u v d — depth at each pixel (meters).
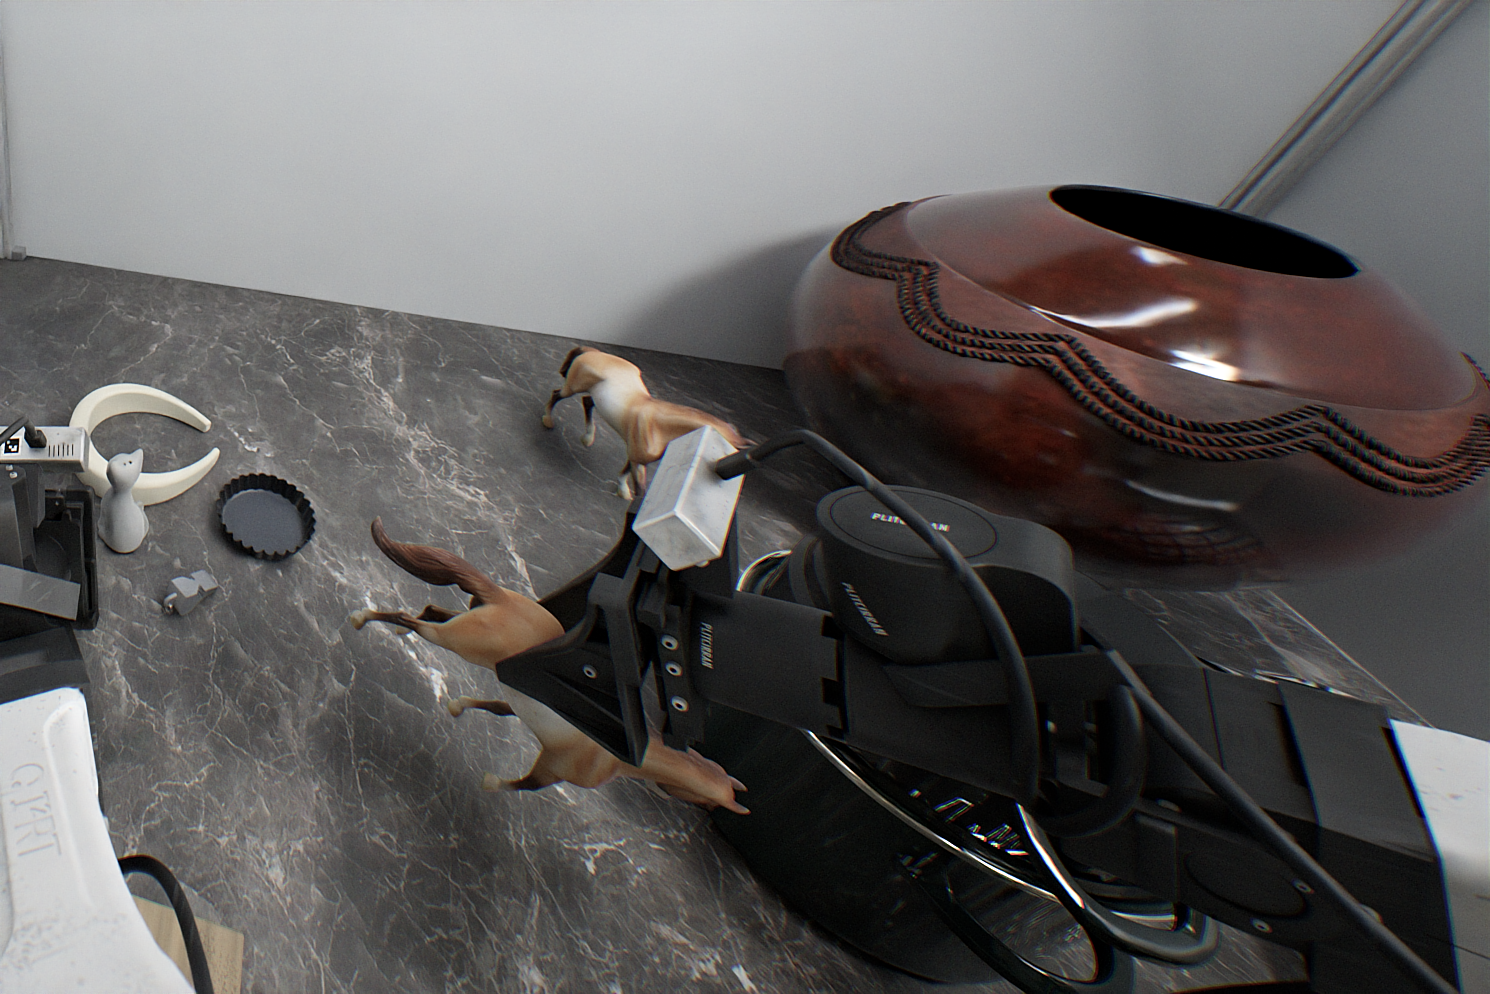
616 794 0.546
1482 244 0.599
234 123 0.982
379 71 0.900
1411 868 0.224
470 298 1.021
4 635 0.397
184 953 0.456
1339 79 0.679
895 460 0.648
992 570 0.286
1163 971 0.465
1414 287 0.631
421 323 1.037
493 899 0.493
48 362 0.960
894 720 0.319
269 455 0.826
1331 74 0.681
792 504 0.773
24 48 1.006
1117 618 0.413
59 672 0.330
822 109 0.800
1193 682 0.284
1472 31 0.619
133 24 0.950
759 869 0.495
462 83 0.882
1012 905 0.400
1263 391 0.501
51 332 1.014
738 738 0.500
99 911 0.204
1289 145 0.708
